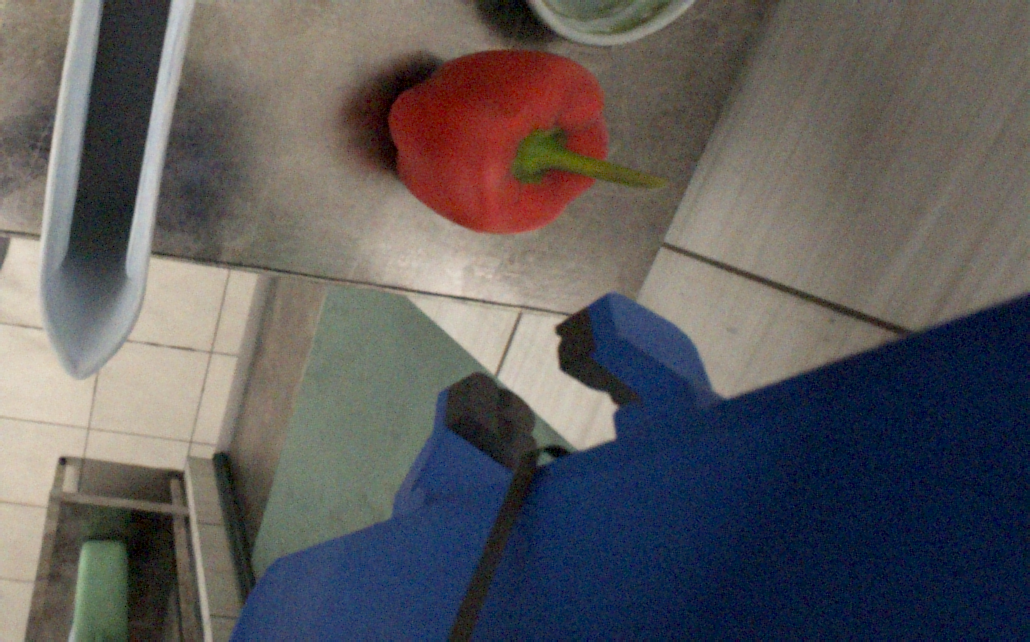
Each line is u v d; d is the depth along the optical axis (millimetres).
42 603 1007
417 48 251
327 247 278
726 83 257
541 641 65
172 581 1306
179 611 1049
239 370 1310
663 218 275
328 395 857
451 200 209
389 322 715
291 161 265
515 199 205
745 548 52
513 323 383
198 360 1302
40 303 138
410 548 99
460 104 200
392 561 101
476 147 193
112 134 258
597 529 67
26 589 1493
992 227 183
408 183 238
